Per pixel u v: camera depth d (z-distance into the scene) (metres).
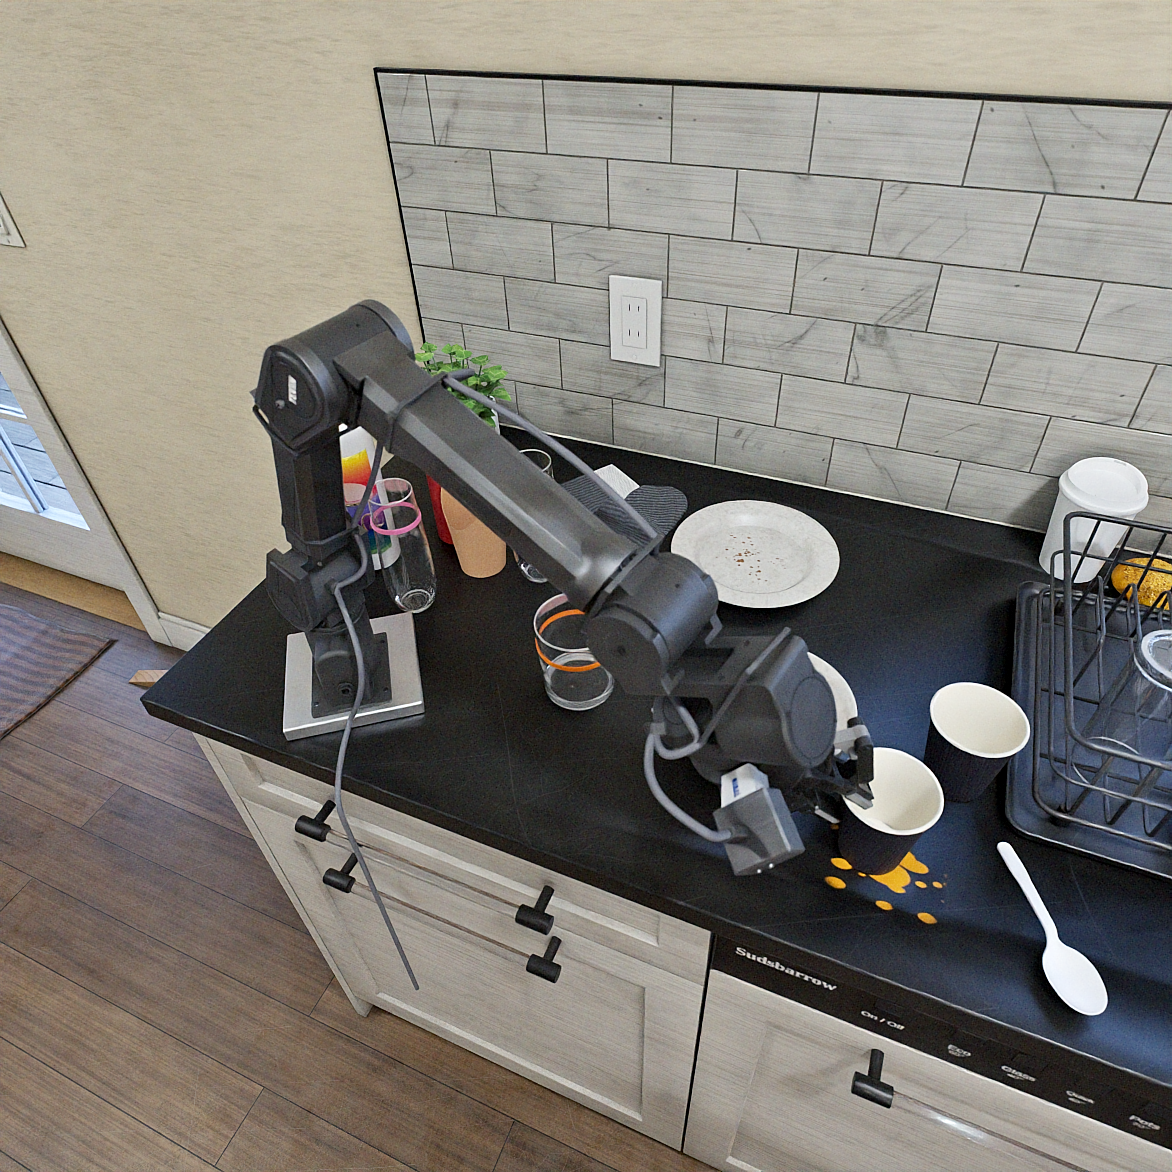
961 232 0.842
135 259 1.358
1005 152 0.784
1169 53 0.699
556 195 0.990
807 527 1.012
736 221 0.926
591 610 0.503
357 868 1.023
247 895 1.675
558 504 0.517
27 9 1.131
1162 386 0.858
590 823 0.737
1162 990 0.611
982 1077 0.712
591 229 1.000
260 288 1.288
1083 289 0.831
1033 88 0.751
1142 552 0.977
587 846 0.720
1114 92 0.730
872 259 0.893
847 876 0.689
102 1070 1.438
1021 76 0.749
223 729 0.834
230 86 1.081
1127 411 0.888
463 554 0.970
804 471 1.097
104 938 1.618
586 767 0.782
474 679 0.871
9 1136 1.367
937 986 0.621
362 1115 1.372
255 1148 1.342
